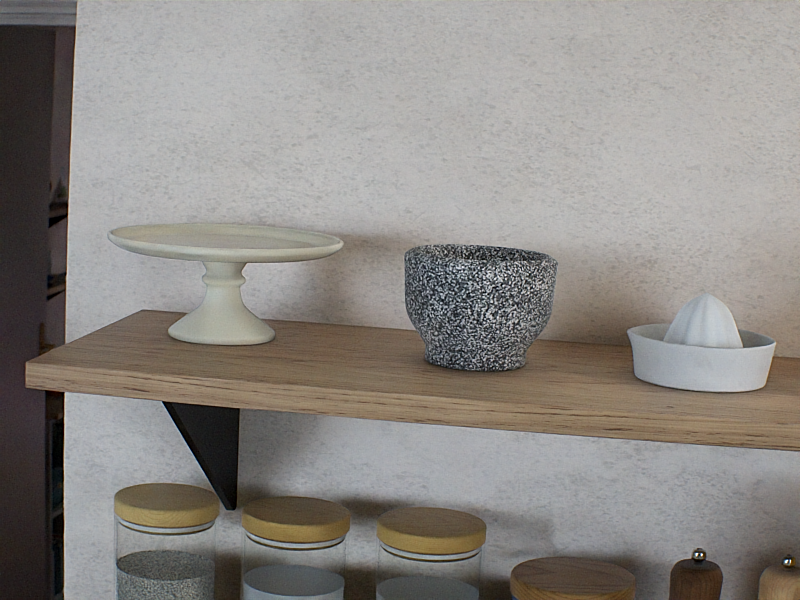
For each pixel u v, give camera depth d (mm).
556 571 1401
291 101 1469
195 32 1474
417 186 1462
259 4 1461
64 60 5652
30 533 4849
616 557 1480
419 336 1441
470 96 1444
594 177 1437
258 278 1496
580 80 1427
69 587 1569
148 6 1477
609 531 1478
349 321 1488
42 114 4716
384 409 1175
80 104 1500
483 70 1439
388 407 1174
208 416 1395
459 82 1443
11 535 4667
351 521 1514
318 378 1215
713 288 1434
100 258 1517
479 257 1359
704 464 1456
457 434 1487
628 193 1434
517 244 1455
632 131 1426
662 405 1177
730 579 1467
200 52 1476
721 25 1401
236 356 1290
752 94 1405
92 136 1502
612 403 1176
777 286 1425
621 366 1337
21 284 4642
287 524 1370
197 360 1262
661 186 1429
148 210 1503
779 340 1431
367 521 1512
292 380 1202
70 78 5734
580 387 1233
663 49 1412
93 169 1506
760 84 1403
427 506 1501
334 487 1512
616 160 1432
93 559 1560
